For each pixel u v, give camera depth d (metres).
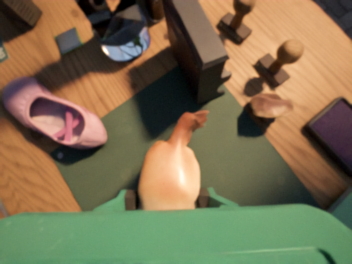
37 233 0.092
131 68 0.292
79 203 0.264
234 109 0.269
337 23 1.243
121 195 0.150
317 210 0.110
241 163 0.258
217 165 0.260
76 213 0.110
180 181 0.137
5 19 0.322
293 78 0.273
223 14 0.295
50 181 0.274
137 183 0.263
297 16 0.287
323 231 0.092
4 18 0.322
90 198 0.264
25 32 0.314
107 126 0.277
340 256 0.076
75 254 0.080
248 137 0.262
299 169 0.255
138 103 0.280
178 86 0.279
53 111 0.282
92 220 0.103
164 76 0.283
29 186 0.275
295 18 0.287
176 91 0.278
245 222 0.101
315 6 0.288
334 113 0.252
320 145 0.257
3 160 0.283
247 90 0.275
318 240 0.086
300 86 0.271
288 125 0.264
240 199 0.251
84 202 0.264
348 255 0.076
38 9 0.304
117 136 0.274
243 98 0.274
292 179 0.251
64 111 0.275
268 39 0.285
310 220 0.101
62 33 0.302
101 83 0.291
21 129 0.289
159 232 0.094
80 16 0.311
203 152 0.263
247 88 0.276
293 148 0.259
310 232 0.092
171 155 0.147
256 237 0.089
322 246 0.082
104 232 0.094
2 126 0.292
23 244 0.085
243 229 0.095
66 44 0.298
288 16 0.288
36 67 0.303
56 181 0.273
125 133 0.274
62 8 0.316
